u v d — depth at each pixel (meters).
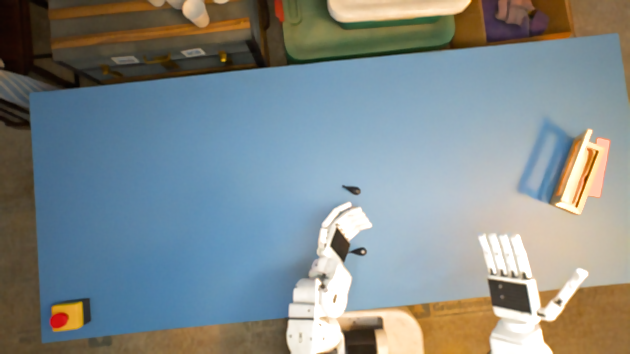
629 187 1.008
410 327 1.330
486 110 1.022
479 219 1.004
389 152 1.016
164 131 1.022
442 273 0.996
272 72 1.030
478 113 1.021
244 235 1.005
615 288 1.707
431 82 1.027
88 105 1.027
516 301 0.635
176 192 1.012
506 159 1.014
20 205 1.741
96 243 1.005
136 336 1.704
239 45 1.333
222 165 1.016
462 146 1.016
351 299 0.994
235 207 1.009
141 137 1.021
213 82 1.030
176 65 1.443
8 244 1.731
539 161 1.013
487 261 0.672
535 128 1.018
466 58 1.031
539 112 1.021
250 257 1.001
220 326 1.705
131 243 1.005
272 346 1.699
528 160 1.013
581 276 0.541
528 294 0.616
